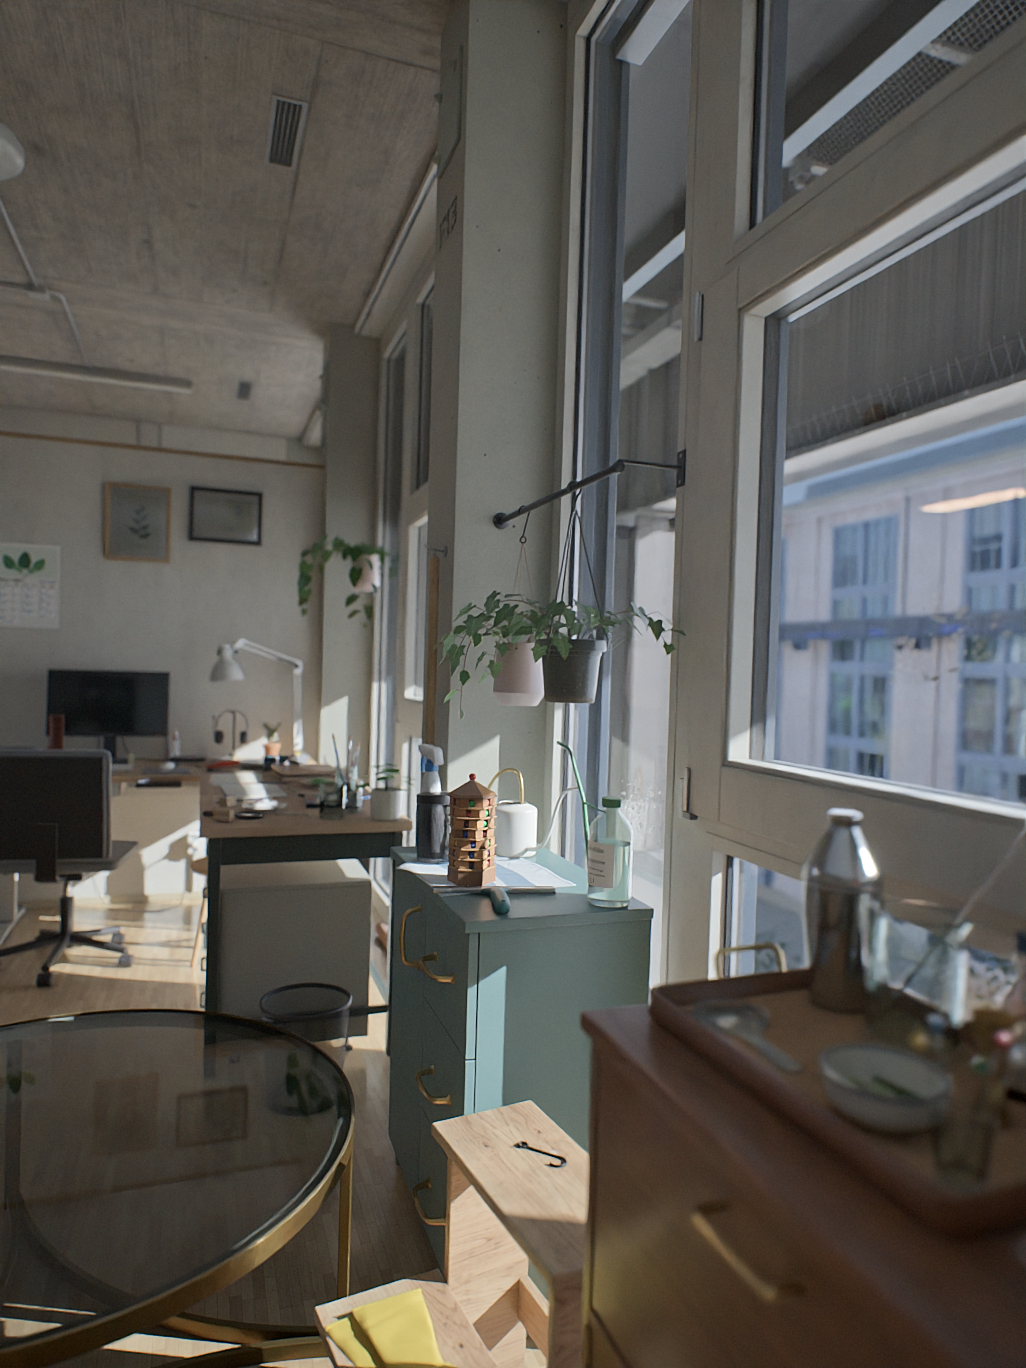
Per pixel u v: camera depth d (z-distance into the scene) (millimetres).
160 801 4444
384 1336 1277
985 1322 525
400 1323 1305
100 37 2509
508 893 1754
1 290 4285
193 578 4465
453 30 2327
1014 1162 687
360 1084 2580
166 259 3899
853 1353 587
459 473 2215
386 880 4644
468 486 2224
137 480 4363
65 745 4290
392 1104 2136
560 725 2263
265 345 4929
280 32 2468
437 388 2407
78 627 4294
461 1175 1415
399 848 2151
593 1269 974
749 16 1523
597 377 2267
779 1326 660
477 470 2231
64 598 4269
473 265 2211
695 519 1630
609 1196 933
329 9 2374
